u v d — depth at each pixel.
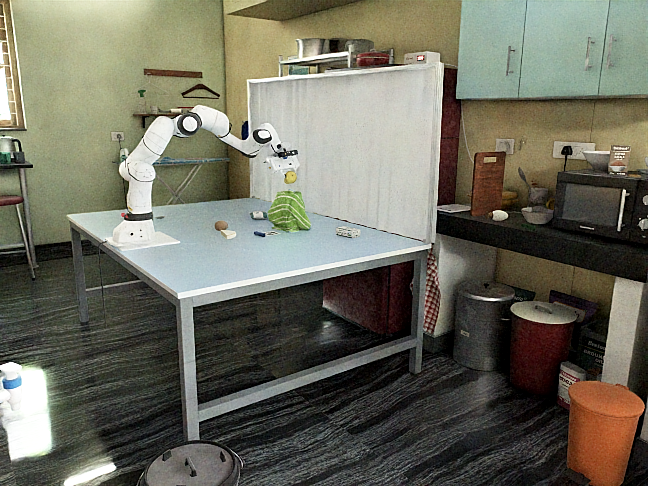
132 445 2.181
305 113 3.361
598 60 2.297
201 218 3.204
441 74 2.454
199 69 5.690
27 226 4.573
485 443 2.218
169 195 5.768
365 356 2.516
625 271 2.095
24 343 3.131
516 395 2.603
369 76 2.851
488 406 2.501
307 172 3.408
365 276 3.223
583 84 2.362
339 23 4.166
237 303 3.828
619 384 2.066
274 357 2.983
